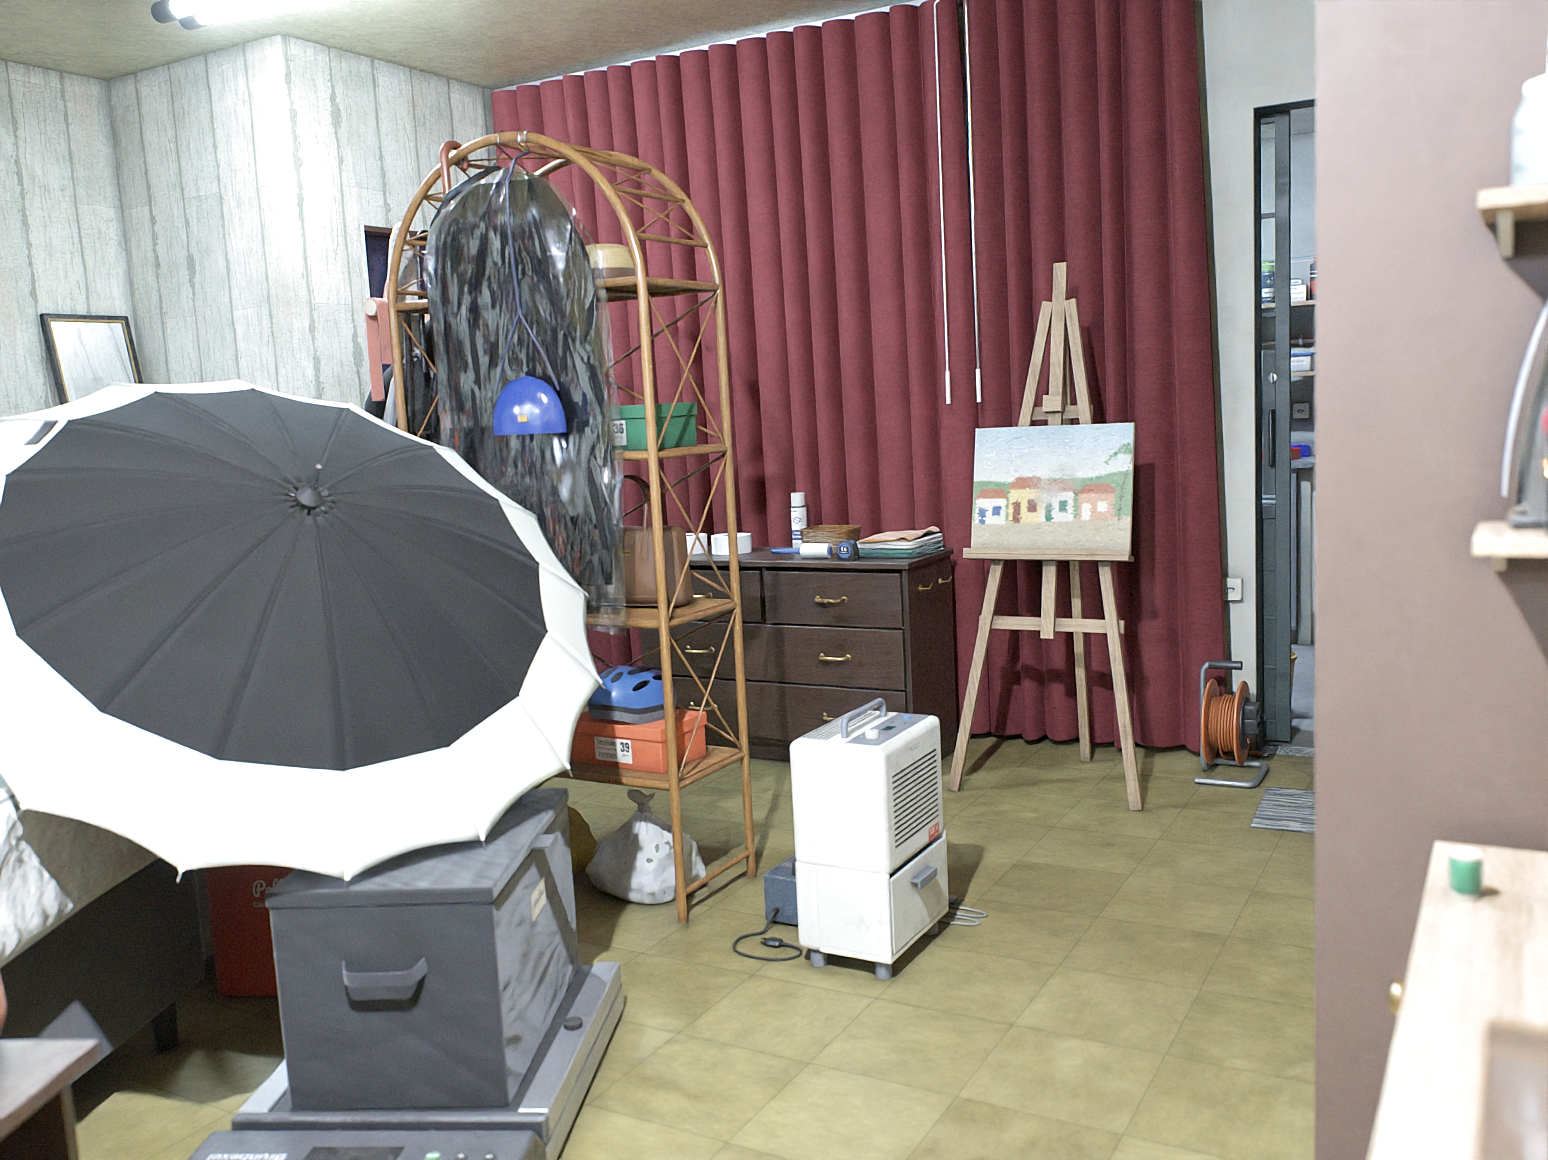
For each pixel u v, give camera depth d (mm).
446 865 2278
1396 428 1415
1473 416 1377
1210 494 4261
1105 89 4175
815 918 2917
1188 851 3558
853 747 2818
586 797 4351
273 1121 2203
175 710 2130
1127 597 4440
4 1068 1393
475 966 2183
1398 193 1383
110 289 5033
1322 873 1516
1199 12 4230
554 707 2577
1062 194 4380
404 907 2177
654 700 3370
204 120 4770
